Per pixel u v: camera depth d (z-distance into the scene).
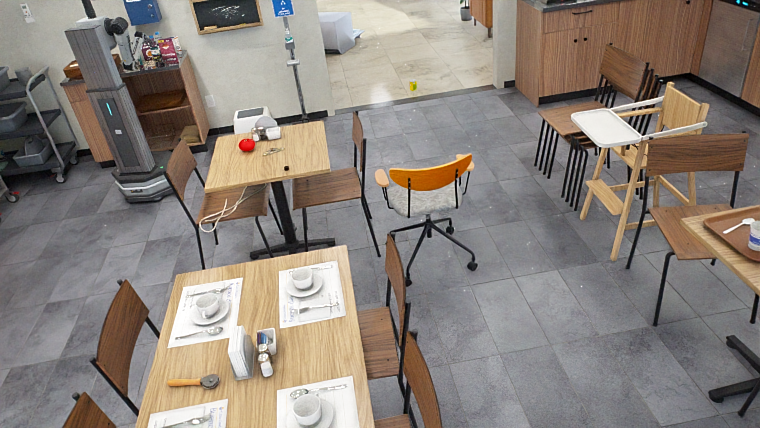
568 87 5.199
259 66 5.324
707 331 2.782
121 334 2.176
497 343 2.874
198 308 2.110
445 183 3.049
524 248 3.506
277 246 3.739
